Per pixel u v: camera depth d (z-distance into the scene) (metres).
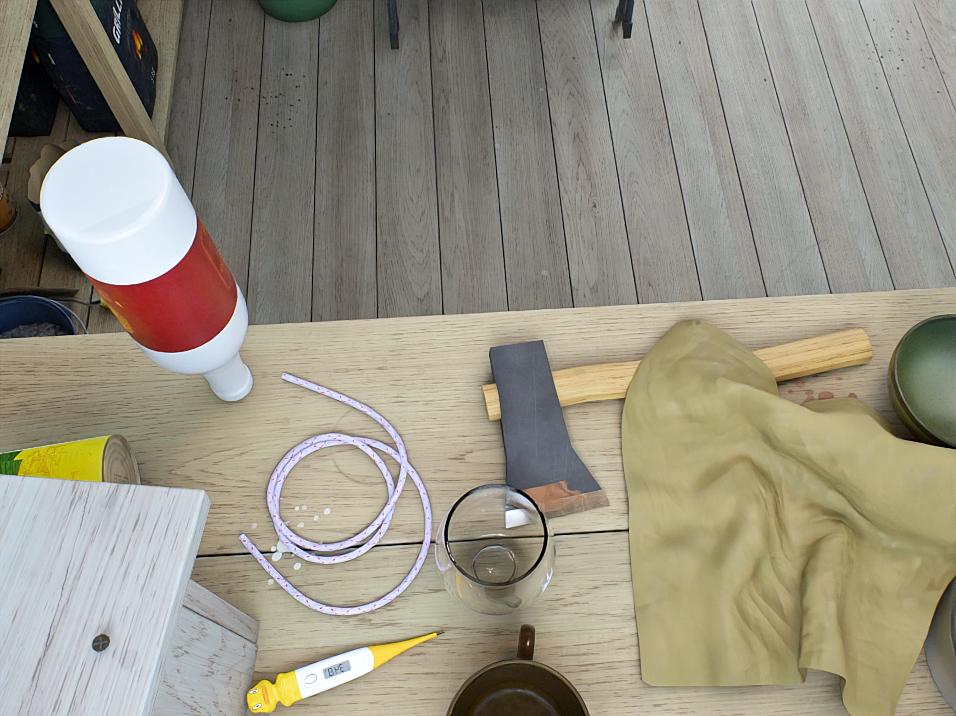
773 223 1.887
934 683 0.636
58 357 0.750
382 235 1.872
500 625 0.653
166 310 0.540
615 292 1.811
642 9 2.165
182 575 0.428
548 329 0.762
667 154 1.968
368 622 0.654
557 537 0.682
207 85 2.055
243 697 0.615
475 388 0.738
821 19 2.151
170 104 1.931
